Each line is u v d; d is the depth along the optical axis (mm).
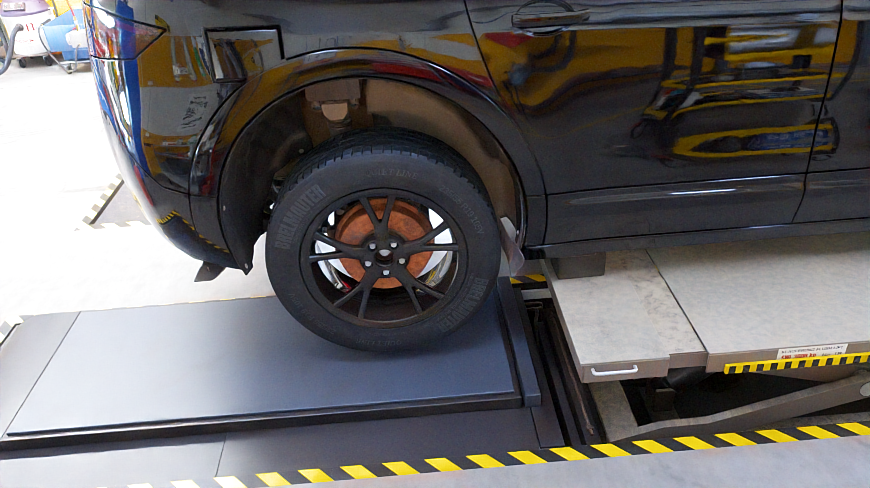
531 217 2086
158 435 2210
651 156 2016
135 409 2252
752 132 2003
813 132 2015
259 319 2630
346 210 2208
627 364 1979
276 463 2104
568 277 2323
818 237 2465
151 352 2496
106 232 3379
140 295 2899
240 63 1828
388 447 2134
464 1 1811
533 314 2917
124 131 1977
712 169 2052
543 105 1908
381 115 2329
